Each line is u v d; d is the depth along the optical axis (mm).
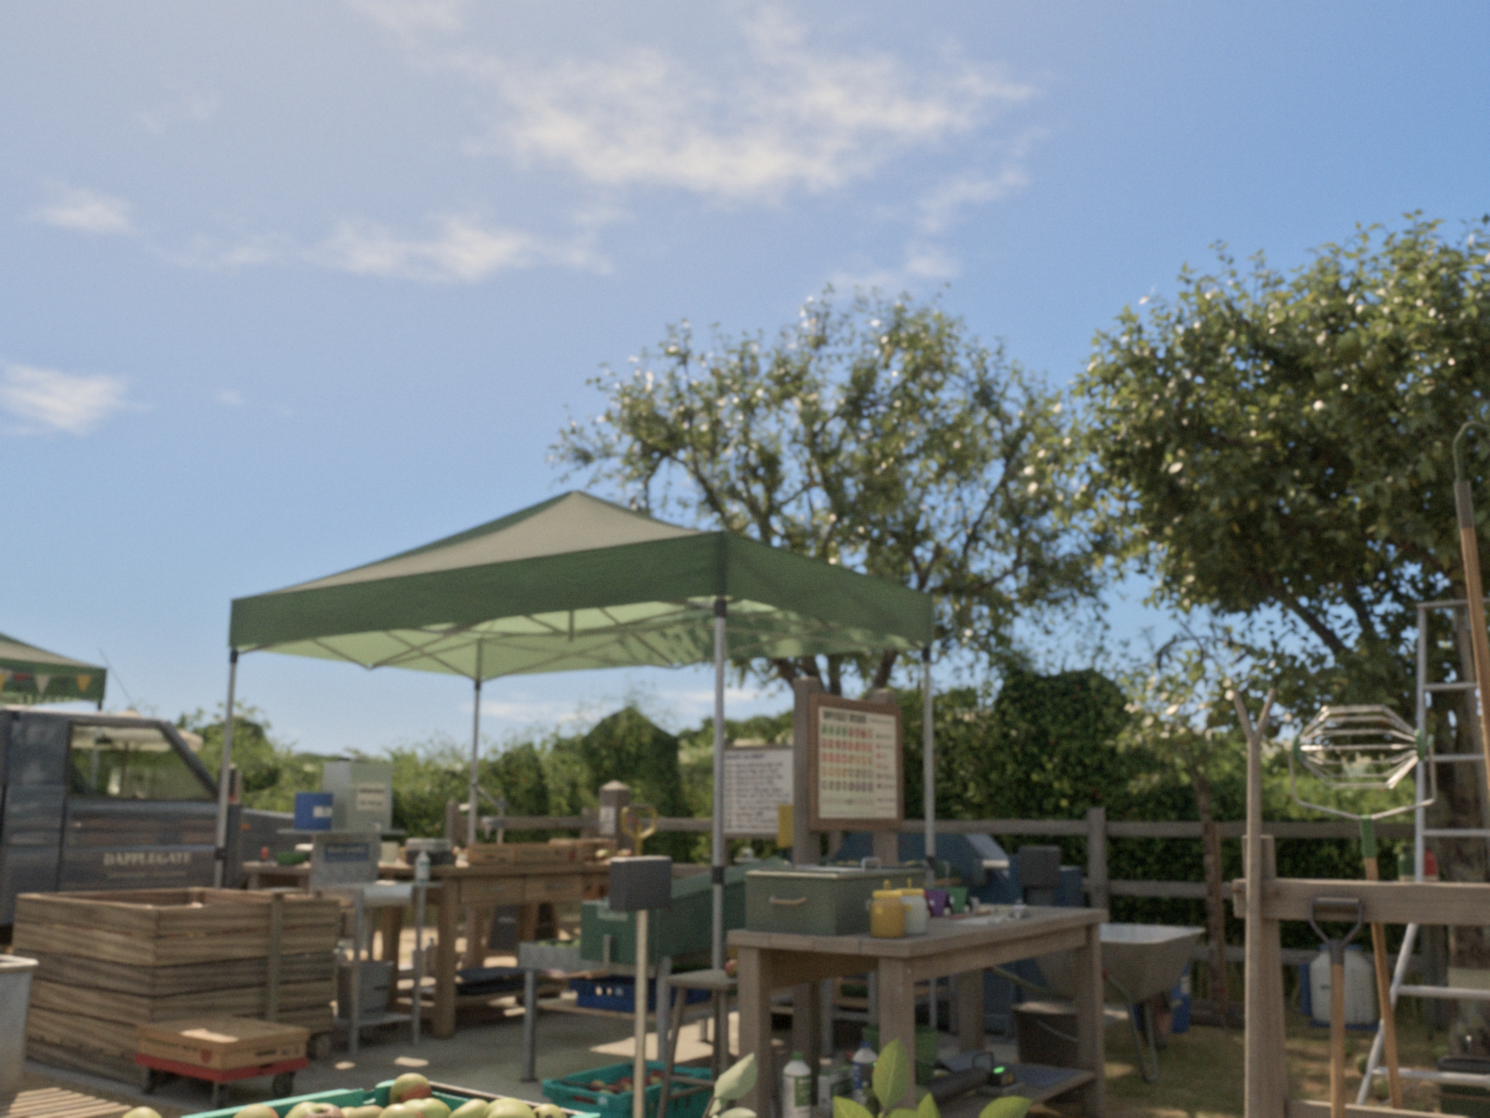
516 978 7962
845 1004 6657
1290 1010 7936
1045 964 6132
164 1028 5413
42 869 7743
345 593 6997
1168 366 5896
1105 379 6285
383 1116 1740
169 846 8437
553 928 9608
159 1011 5647
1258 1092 3380
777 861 6857
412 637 8676
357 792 6870
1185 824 8405
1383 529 5164
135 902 6837
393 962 7248
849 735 5108
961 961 4371
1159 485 6129
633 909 4311
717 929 5357
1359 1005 7277
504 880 7409
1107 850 9170
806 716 4919
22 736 7776
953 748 10399
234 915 5998
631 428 9798
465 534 7510
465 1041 6863
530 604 6213
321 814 6674
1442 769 6256
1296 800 3660
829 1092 4443
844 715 5093
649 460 11390
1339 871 8243
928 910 4920
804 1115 4217
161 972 5675
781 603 5966
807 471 9828
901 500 9450
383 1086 1966
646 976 4338
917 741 11050
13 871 7602
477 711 9023
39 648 11278
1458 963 5835
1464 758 4959
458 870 7089
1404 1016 7664
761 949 4290
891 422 9979
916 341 10786
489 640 9119
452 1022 6979
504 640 9037
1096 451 6234
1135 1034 5829
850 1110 1367
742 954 4304
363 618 6877
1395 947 8121
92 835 8019
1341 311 5532
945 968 4272
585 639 8620
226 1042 5146
